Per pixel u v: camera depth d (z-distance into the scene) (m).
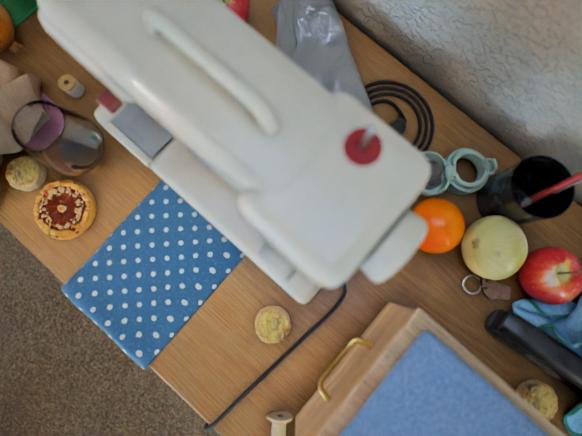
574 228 0.569
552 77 0.456
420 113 0.596
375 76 0.605
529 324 0.501
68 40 0.344
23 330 1.285
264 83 0.315
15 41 0.600
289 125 0.310
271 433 0.533
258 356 0.547
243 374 0.544
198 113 0.312
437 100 0.599
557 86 0.461
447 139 0.590
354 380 0.430
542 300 0.510
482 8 0.449
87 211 0.564
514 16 0.429
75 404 1.251
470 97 0.586
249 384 0.542
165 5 0.325
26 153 0.591
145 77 0.318
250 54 0.319
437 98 0.599
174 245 0.568
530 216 0.475
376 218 0.303
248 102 0.280
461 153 0.551
